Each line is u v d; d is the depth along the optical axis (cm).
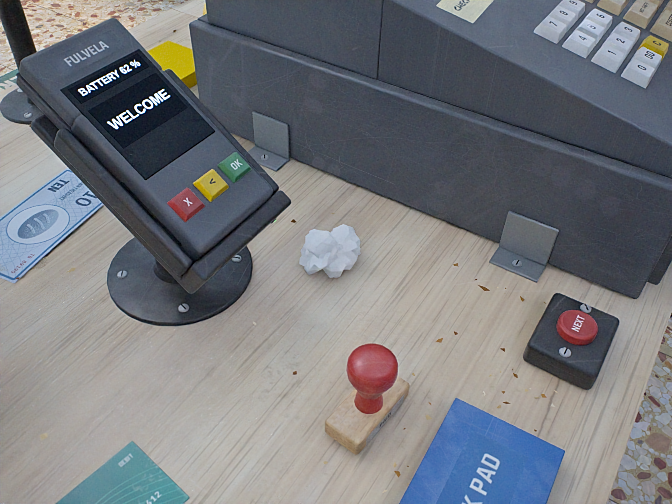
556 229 47.6
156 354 43.3
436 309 46.9
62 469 37.2
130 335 44.4
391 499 36.4
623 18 50.5
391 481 37.2
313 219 53.7
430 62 46.5
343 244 48.4
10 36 59.6
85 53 39.0
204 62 58.3
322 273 49.2
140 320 45.2
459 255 51.0
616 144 42.4
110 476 36.9
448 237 52.6
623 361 43.9
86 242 51.0
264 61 54.1
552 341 42.4
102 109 38.1
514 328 45.7
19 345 43.5
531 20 47.3
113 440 38.6
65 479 36.8
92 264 49.3
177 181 39.0
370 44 48.4
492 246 51.9
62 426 39.2
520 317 46.5
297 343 44.3
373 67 49.5
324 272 49.3
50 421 39.4
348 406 38.8
